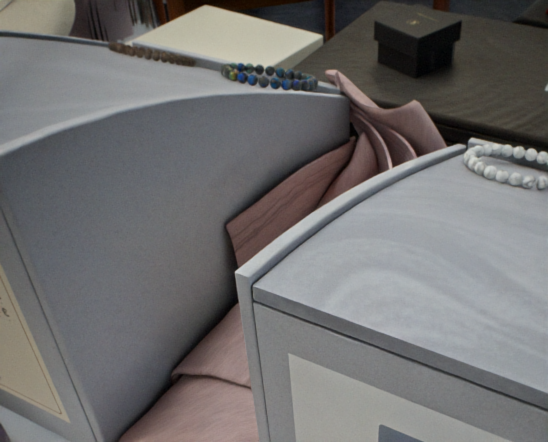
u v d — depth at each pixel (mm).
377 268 317
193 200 414
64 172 323
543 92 562
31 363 399
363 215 359
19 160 300
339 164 546
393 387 300
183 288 436
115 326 392
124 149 351
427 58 581
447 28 573
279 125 465
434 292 303
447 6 1829
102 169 343
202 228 431
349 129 555
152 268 403
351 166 546
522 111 542
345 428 337
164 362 446
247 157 446
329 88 542
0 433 430
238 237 456
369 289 303
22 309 362
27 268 332
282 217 489
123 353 407
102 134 335
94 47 561
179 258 421
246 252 465
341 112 534
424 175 425
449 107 550
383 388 303
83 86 387
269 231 481
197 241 431
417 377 288
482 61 603
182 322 447
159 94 394
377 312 291
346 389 317
